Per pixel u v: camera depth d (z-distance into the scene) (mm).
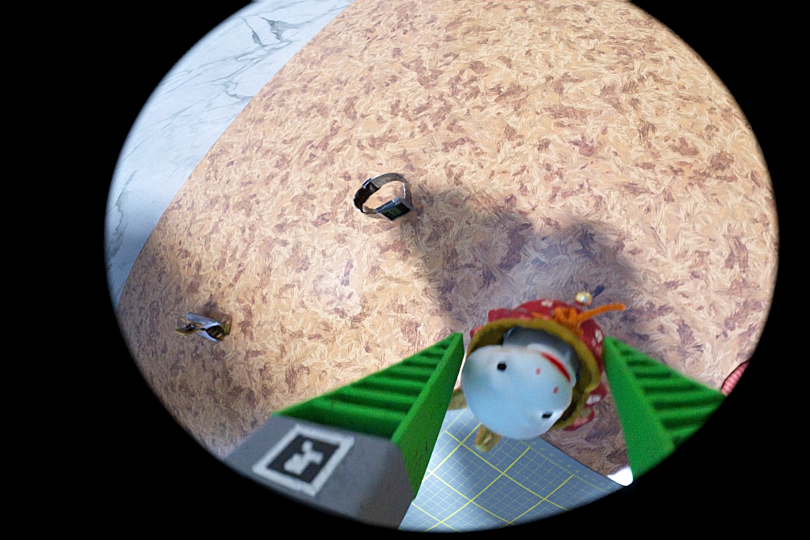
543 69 350
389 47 446
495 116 350
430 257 324
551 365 100
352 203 376
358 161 392
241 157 476
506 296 290
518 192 316
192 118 459
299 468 55
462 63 390
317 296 353
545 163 316
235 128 509
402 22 458
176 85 398
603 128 307
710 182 260
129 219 460
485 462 249
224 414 348
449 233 326
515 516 223
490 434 107
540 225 299
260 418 330
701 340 228
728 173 256
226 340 378
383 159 381
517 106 346
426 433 80
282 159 440
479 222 319
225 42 413
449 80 388
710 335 227
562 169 308
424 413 80
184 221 480
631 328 250
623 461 217
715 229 248
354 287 341
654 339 241
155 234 504
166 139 443
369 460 58
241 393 348
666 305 246
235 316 384
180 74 390
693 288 242
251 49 459
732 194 250
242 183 455
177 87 402
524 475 236
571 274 278
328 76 468
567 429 119
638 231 270
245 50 452
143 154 422
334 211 381
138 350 443
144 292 471
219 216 451
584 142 309
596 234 281
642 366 93
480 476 246
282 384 334
